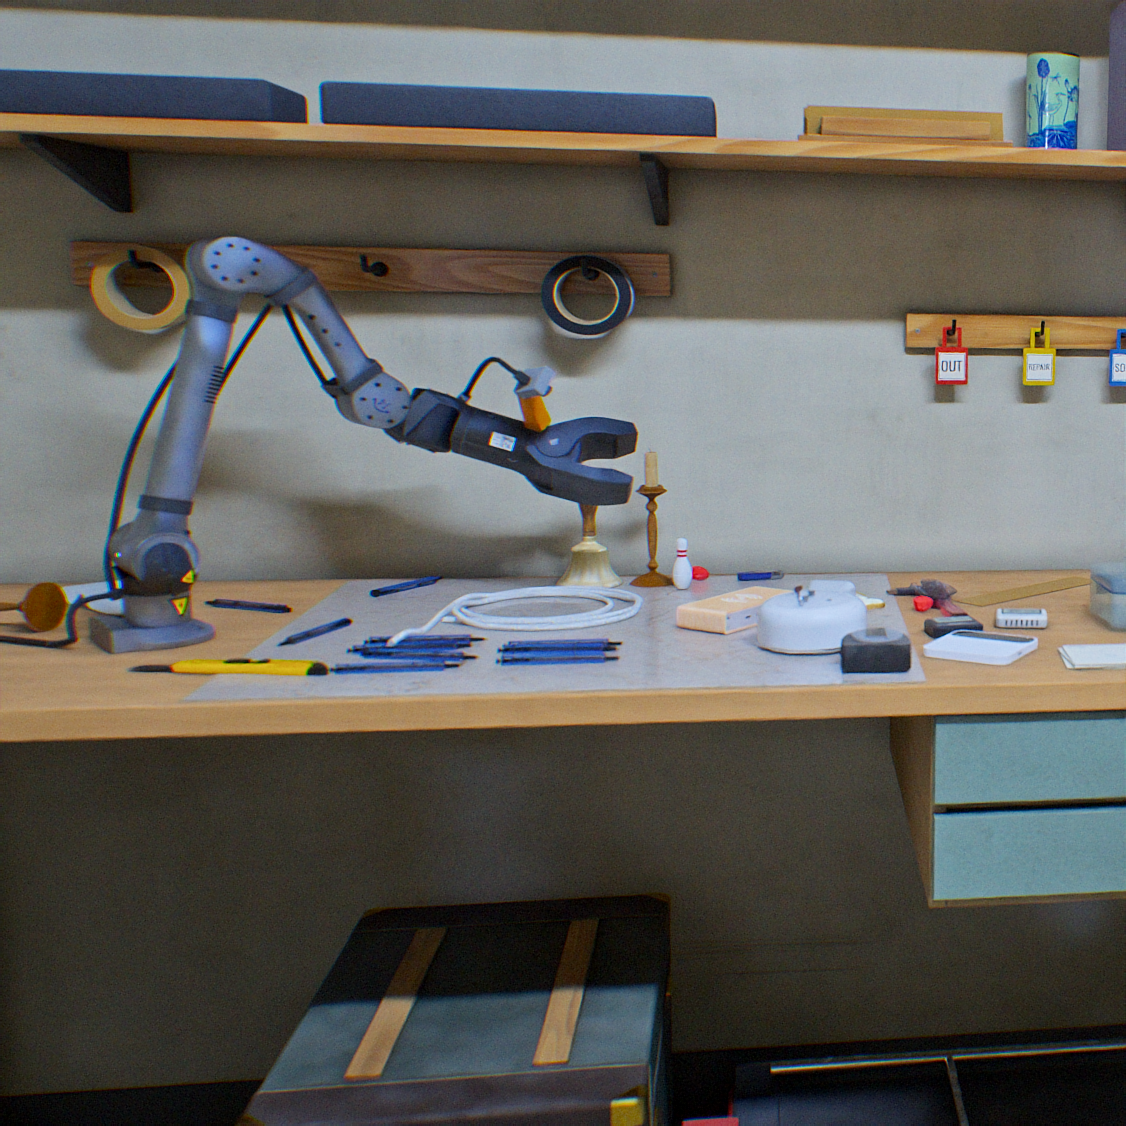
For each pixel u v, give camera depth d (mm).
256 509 2031
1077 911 2312
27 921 2060
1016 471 2196
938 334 2132
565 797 2157
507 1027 1744
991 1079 2146
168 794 2066
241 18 1941
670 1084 2097
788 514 2150
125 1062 2109
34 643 1661
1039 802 1640
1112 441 2213
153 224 1960
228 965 2113
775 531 2151
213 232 1973
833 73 2072
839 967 2262
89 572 2008
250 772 2080
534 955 1930
